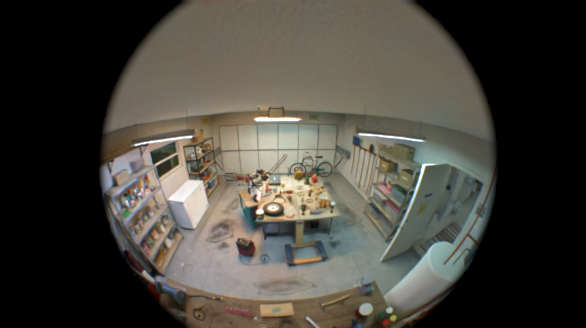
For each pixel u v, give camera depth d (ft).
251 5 0.287
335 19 0.395
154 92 0.998
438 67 0.465
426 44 0.323
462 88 0.492
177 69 0.705
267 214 7.959
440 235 7.022
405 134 4.421
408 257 6.361
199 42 0.464
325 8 0.323
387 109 4.160
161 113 3.255
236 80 1.527
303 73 1.382
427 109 2.066
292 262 6.931
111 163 2.505
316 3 0.296
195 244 7.298
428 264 2.032
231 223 10.147
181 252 6.204
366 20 0.349
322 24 0.453
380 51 0.611
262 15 0.371
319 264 7.161
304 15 0.387
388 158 10.547
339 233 9.677
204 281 4.891
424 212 5.708
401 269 5.662
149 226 4.275
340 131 19.091
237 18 0.358
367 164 13.836
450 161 4.677
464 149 3.677
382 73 1.005
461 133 3.780
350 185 17.079
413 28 0.264
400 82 1.100
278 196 10.168
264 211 8.076
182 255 6.012
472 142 3.087
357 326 1.593
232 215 11.101
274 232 9.524
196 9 0.197
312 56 0.891
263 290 5.301
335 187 16.619
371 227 9.963
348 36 0.532
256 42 0.635
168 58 0.475
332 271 6.606
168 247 5.774
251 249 7.418
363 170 14.625
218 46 0.585
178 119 9.234
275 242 8.826
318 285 5.753
